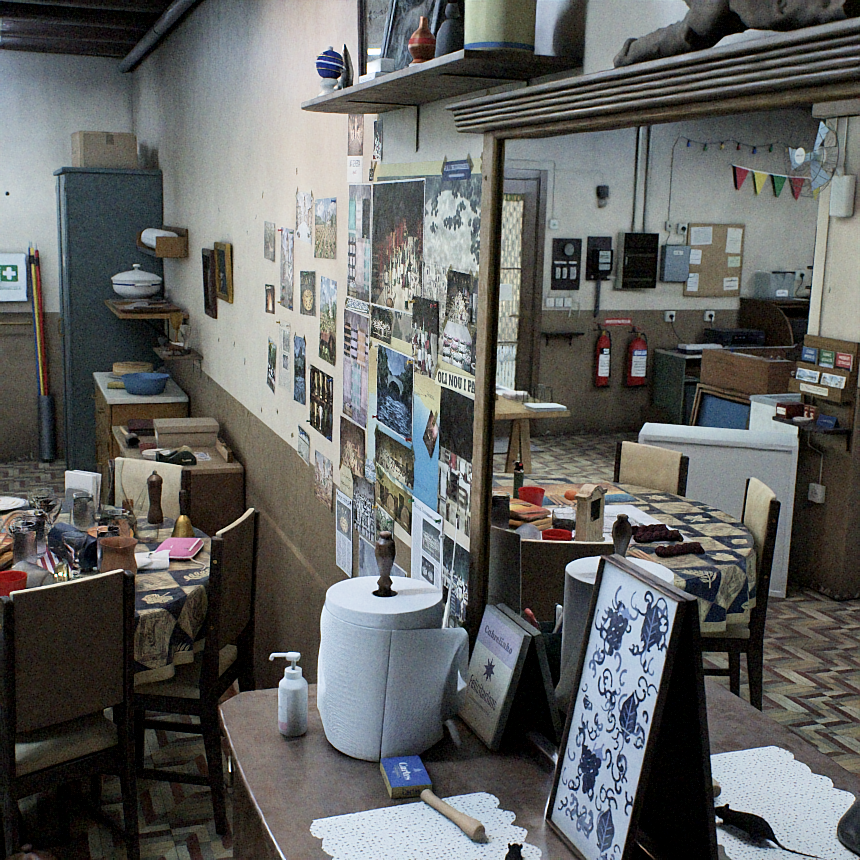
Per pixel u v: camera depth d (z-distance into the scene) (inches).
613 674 63.83
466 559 94.23
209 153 203.87
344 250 124.90
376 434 115.89
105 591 113.67
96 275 264.06
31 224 315.76
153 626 122.23
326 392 134.12
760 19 49.19
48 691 111.45
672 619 59.40
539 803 70.21
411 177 103.46
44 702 111.41
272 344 160.54
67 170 257.20
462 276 92.63
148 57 281.55
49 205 316.45
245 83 171.80
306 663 148.67
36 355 319.49
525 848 65.08
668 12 62.95
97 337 266.60
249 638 143.32
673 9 62.47
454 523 96.42
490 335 80.19
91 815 138.38
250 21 166.77
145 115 291.78
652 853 62.49
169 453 186.97
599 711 64.67
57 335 323.27
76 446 269.41
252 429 176.49
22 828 130.75
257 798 69.85
